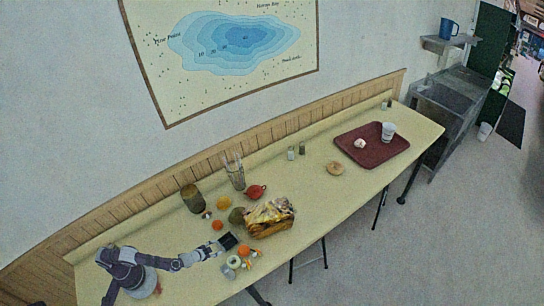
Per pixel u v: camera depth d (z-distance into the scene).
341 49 1.119
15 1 0.222
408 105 1.943
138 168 0.857
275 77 0.997
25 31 0.307
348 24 1.034
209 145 1.017
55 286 0.813
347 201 1.023
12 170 0.470
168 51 0.666
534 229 1.428
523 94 3.855
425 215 1.880
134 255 0.548
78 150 0.645
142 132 0.785
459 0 1.543
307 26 0.914
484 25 1.910
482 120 2.693
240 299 1.545
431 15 1.406
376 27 1.157
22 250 0.602
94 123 0.641
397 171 1.122
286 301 1.512
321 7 0.887
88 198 0.765
